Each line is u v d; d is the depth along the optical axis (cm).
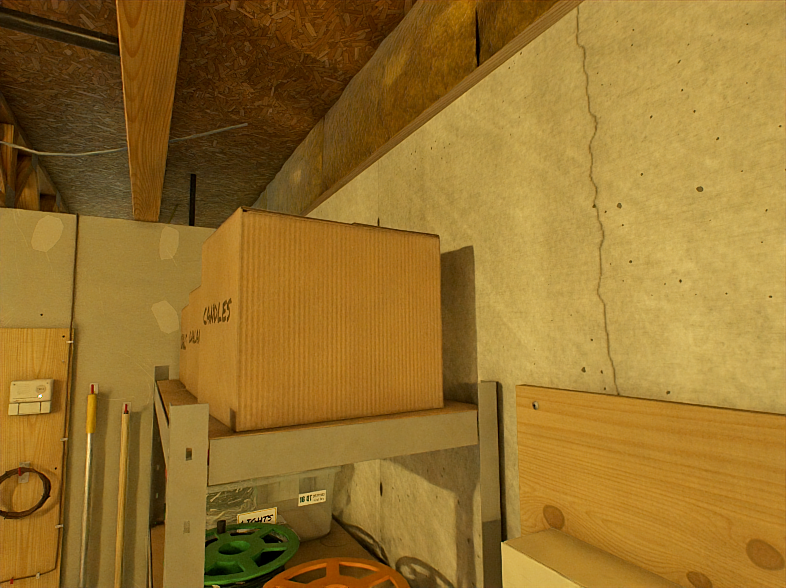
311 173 176.1
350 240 65.1
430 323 71.6
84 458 167.9
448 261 85.9
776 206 41.3
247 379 55.6
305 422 59.1
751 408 42.4
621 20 55.8
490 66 79.1
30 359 161.5
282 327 58.6
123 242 180.3
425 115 97.5
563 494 58.6
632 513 50.3
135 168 128.7
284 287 59.1
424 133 95.3
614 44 56.5
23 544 156.0
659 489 47.8
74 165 218.1
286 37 127.3
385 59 120.8
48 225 169.0
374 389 65.1
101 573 167.2
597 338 57.1
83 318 171.7
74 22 120.4
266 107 165.6
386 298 67.6
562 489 58.7
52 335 165.2
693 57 48.2
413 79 108.9
